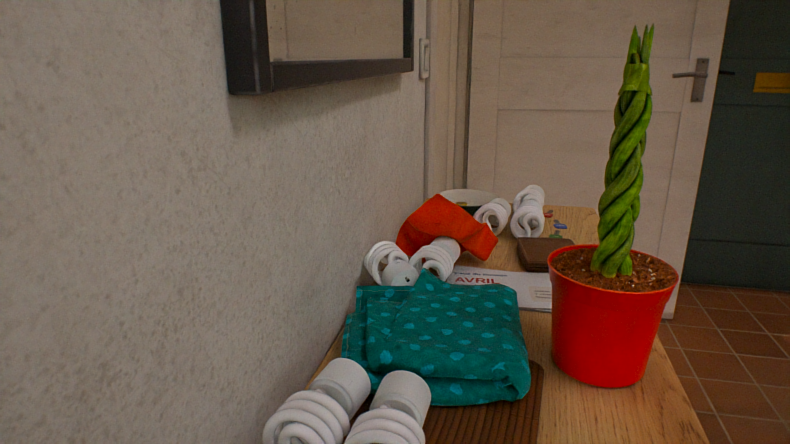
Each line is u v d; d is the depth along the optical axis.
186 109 0.307
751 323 2.153
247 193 0.387
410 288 0.638
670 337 2.058
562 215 1.008
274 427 0.371
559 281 0.475
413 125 1.018
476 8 1.929
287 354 0.482
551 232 0.912
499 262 0.781
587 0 1.868
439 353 0.457
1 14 0.190
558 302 0.490
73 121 0.227
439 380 0.460
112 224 0.255
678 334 2.079
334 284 0.605
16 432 0.208
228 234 0.365
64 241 0.227
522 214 0.859
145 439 0.289
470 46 2.032
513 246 0.846
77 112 0.229
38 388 0.217
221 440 0.373
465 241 0.760
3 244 0.198
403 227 0.792
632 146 0.433
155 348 0.294
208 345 0.348
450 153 2.165
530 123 2.037
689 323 2.163
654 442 0.412
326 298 0.580
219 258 0.355
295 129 0.465
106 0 0.240
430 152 1.179
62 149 0.222
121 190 0.259
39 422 0.219
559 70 1.951
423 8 1.039
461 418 0.439
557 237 0.880
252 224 0.398
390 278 0.641
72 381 0.236
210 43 0.326
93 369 0.248
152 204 0.283
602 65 1.921
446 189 2.217
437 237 0.755
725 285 2.494
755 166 2.308
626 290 0.439
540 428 0.431
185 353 0.323
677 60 1.874
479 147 2.091
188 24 0.302
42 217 0.215
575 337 0.478
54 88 0.216
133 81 0.262
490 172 2.115
